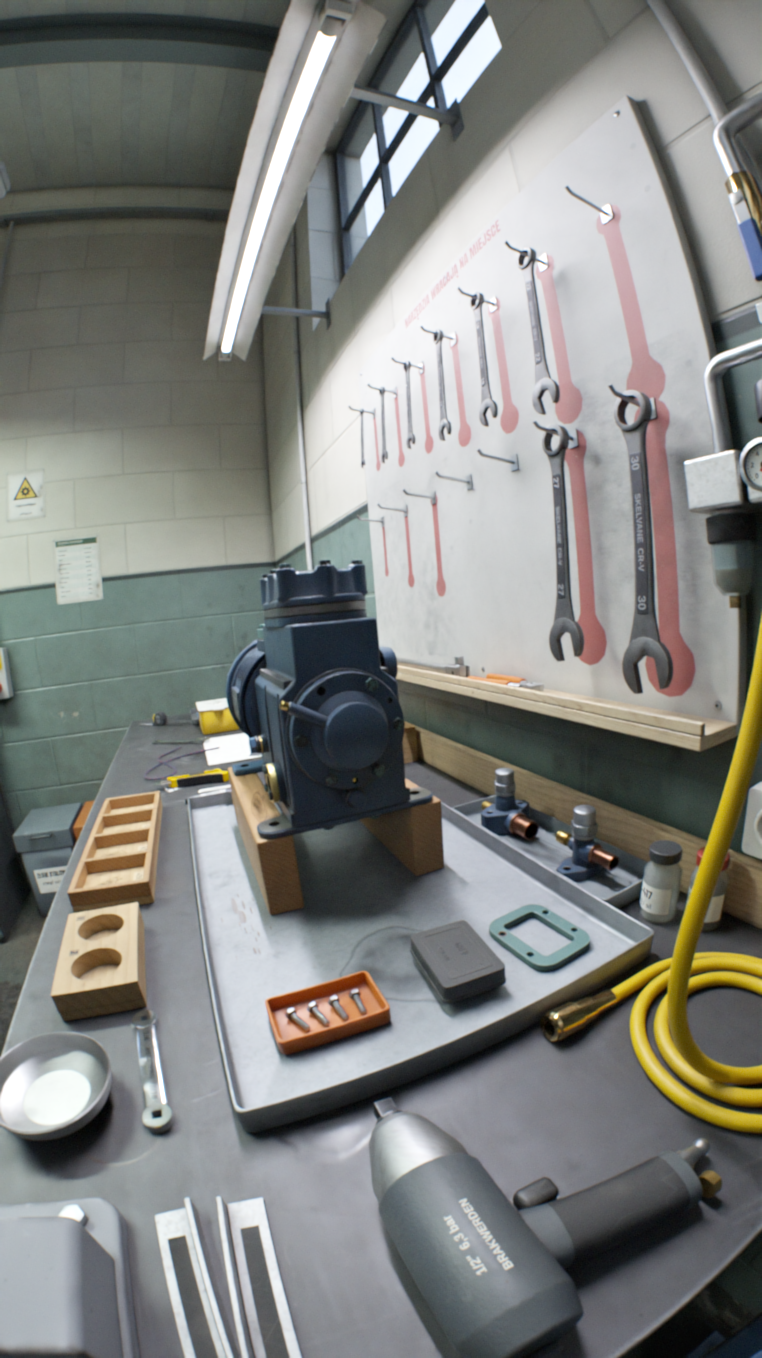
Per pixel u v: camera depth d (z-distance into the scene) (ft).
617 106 1.174
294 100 1.732
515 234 1.944
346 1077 1.050
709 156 1.020
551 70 1.384
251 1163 0.794
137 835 2.447
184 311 7.134
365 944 1.627
